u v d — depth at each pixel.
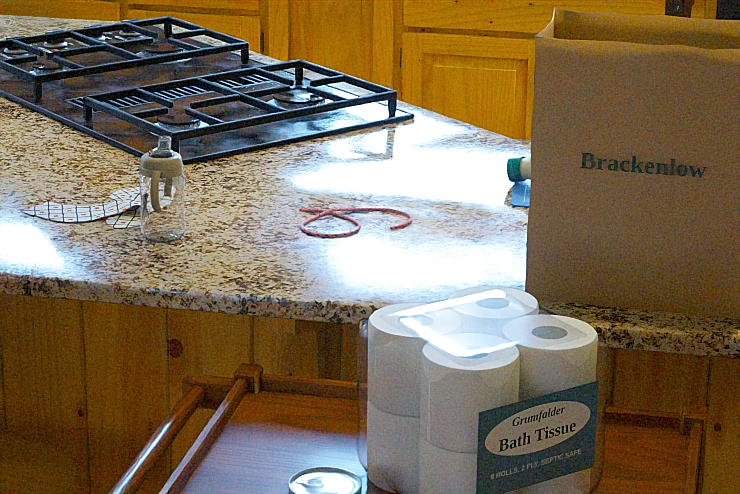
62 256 2.640
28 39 3.699
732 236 2.402
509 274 2.588
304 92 3.389
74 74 3.451
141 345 2.821
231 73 3.449
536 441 2.107
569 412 2.122
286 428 2.373
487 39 5.062
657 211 2.418
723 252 2.412
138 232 2.742
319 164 3.075
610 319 2.431
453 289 2.530
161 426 2.375
